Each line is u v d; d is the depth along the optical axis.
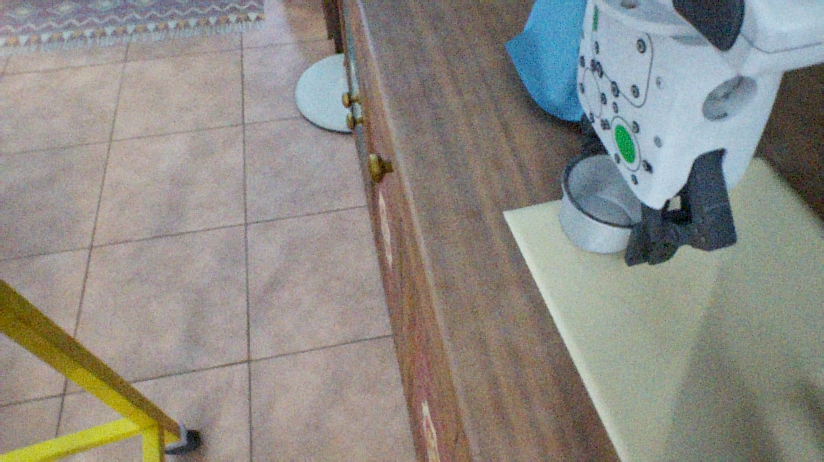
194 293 1.320
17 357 1.217
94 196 1.500
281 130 1.664
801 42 0.137
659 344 0.306
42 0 2.067
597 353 0.302
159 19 1.999
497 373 0.295
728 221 0.239
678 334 0.310
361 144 1.306
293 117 1.700
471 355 0.301
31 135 1.640
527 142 0.401
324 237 1.425
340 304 1.307
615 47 0.236
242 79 1.810
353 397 1.171
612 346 0.305
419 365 0.743
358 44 0.834
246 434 1.123
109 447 1.104
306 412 1.151
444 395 0.490
